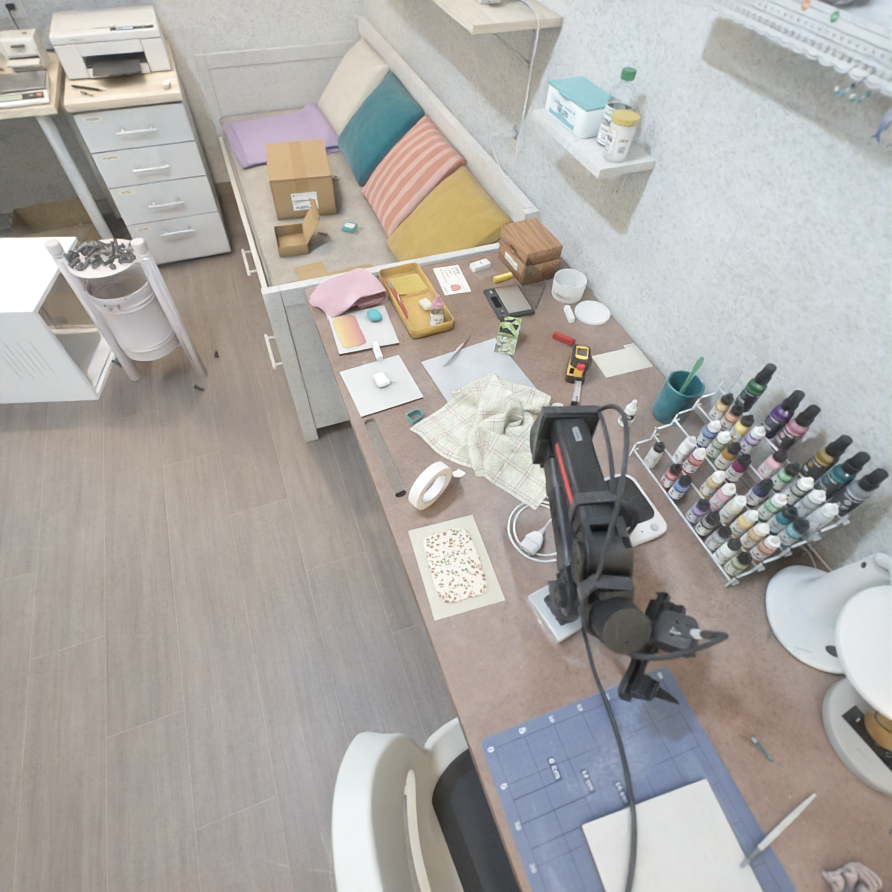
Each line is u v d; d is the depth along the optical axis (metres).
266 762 1.405
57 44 2.061
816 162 0.823
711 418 1.029
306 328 1.626
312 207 1.954
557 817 0.742
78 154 2.701
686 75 1.000
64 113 2.481
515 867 0.710
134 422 2.074
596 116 1.142
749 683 0.859
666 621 0.682
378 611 1.656
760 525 0.907
